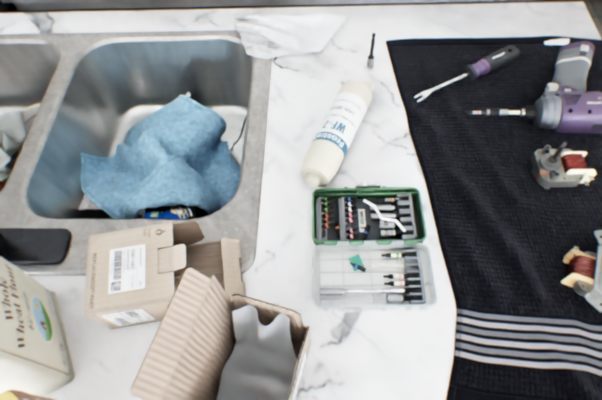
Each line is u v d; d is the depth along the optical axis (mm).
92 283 568
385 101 821
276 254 671
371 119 800
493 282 627
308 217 702
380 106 815
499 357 579
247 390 560
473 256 649
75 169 901
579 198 695
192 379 468
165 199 835
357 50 895
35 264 677
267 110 820
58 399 578
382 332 605
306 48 899
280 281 649
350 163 752
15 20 991
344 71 866
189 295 444
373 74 858
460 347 586
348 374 579
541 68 843
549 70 839
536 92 812
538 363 573
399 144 769
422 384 569
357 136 782
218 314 504
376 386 570
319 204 696
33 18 992
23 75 1032
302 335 569
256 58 892
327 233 682
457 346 587
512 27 911
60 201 850
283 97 837
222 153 1015
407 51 882
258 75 867
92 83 969
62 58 916
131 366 596
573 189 704
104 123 1017
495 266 643
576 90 750
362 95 761
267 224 699
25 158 784
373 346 596
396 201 697
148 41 945
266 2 2422
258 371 566
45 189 808
